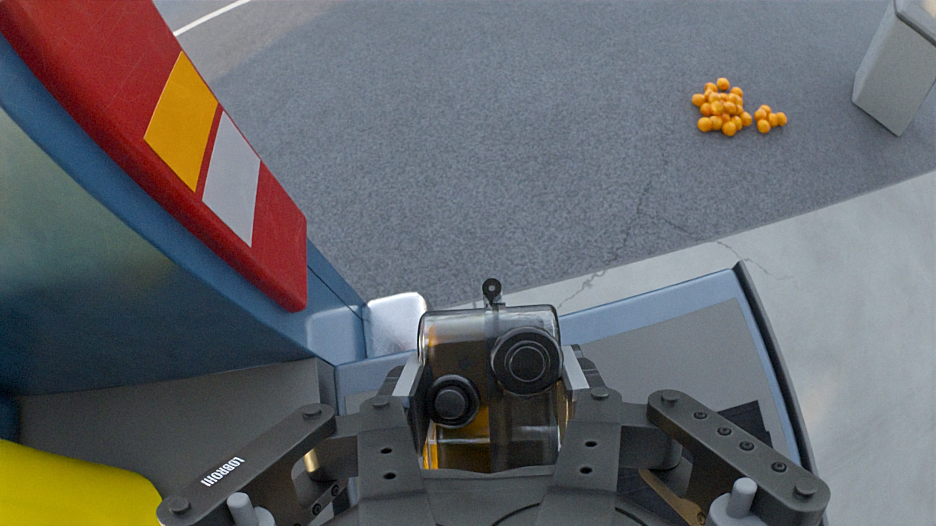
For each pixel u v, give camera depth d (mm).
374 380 441
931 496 703
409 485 72
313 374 452
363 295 1448
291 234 428
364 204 1631
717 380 381
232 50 2459
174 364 424
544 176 1573
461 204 1565
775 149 1490
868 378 1003
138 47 208
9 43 113
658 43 1876
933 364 931
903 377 958
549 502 62
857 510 807
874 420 930
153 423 443
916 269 1118
